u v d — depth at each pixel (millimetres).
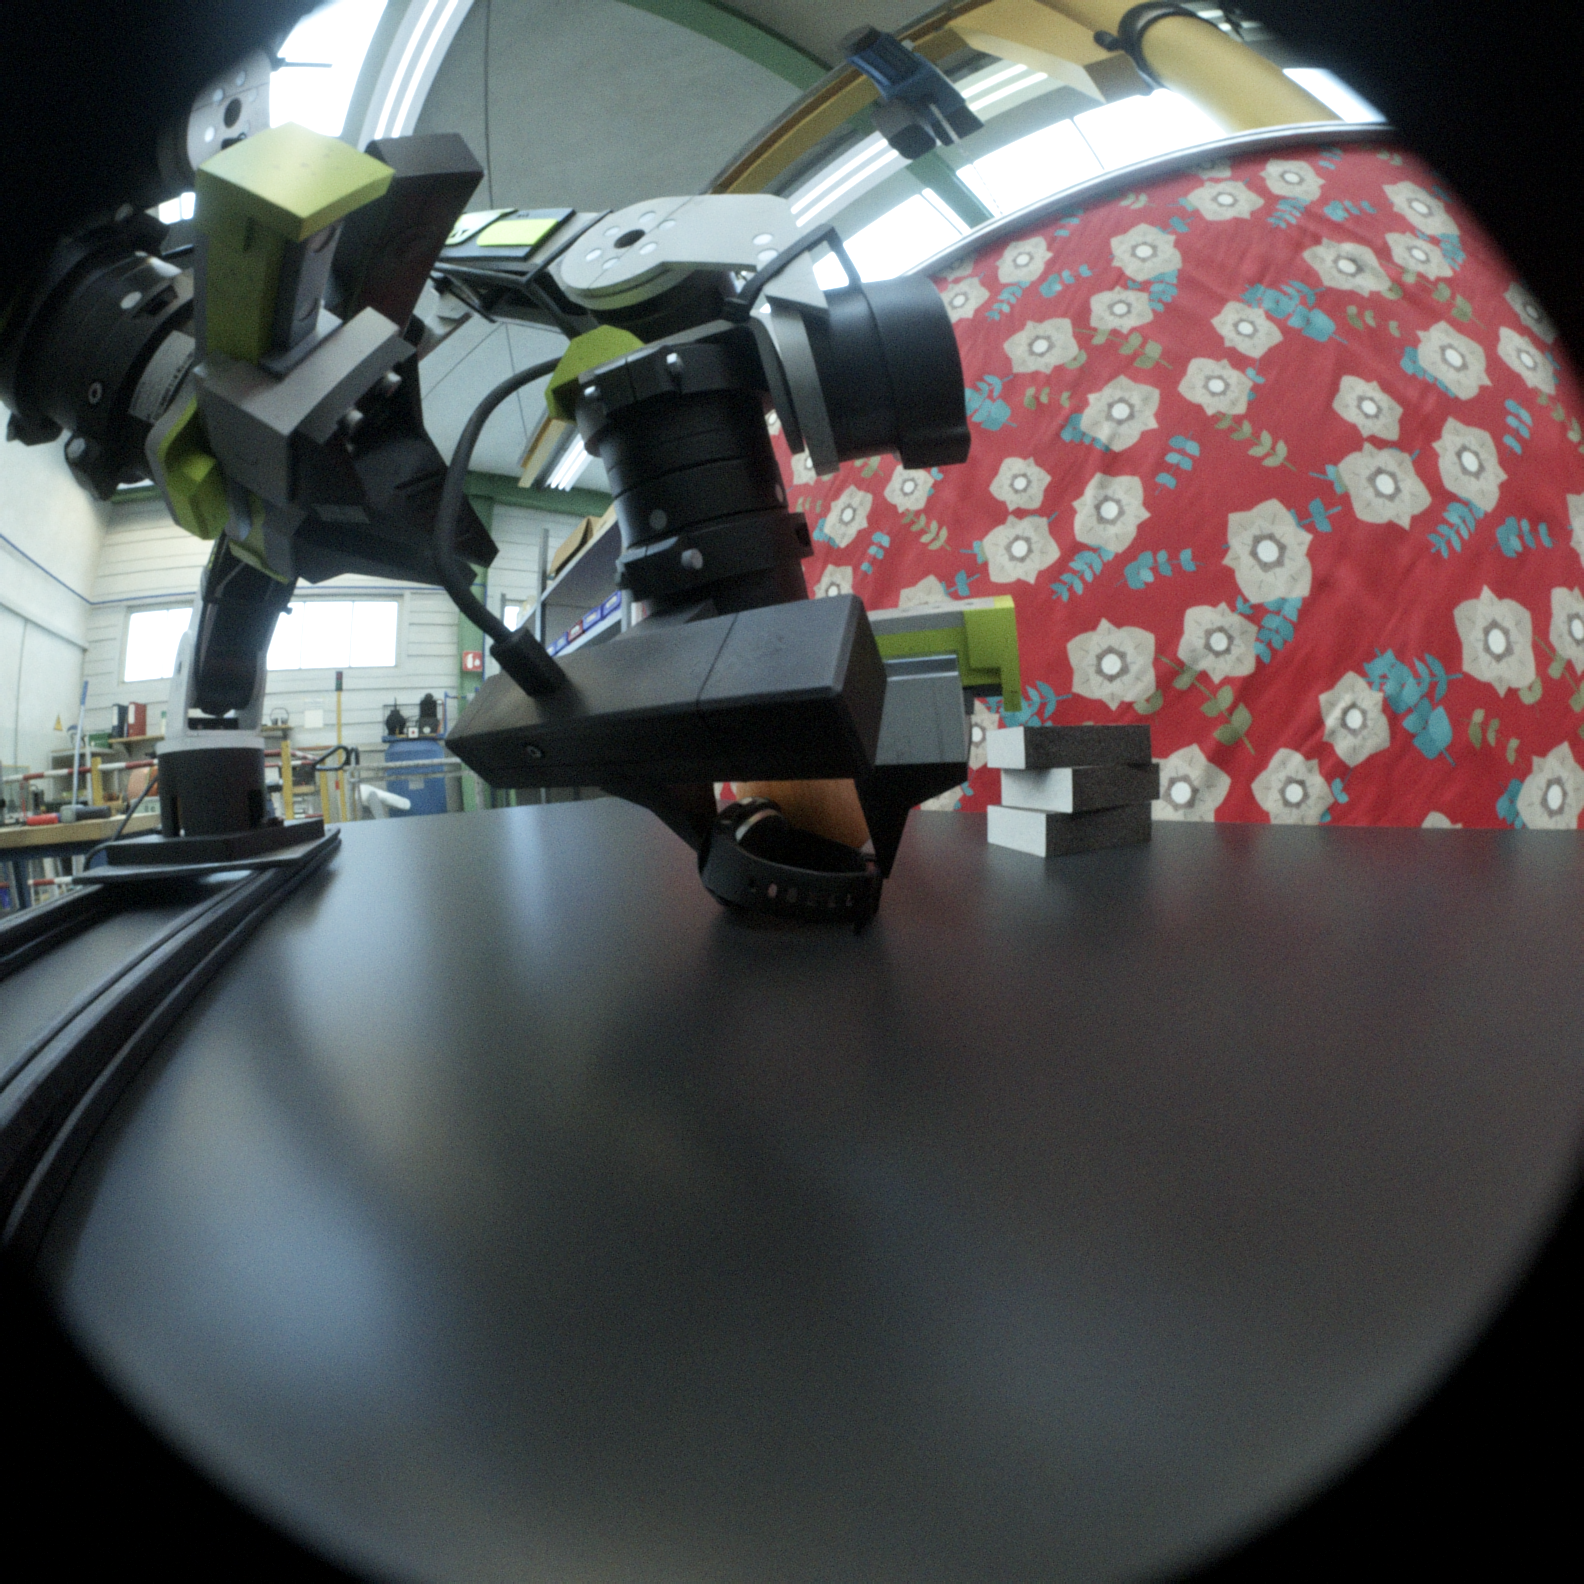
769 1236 56
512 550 4891
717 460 130
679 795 209
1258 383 230
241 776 243
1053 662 445
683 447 125
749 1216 60
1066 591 424
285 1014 101
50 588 1135
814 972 154
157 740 2514
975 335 435
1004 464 449
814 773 103
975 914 197
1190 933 141
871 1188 64
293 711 3515
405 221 58
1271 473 250
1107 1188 53
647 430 123
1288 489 243
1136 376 317
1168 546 340
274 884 208
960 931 179
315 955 149
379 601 4059
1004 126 1012
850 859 231
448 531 93
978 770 521
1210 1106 62
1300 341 180
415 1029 109
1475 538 111
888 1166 69
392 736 3763
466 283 168
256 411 51
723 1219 59
